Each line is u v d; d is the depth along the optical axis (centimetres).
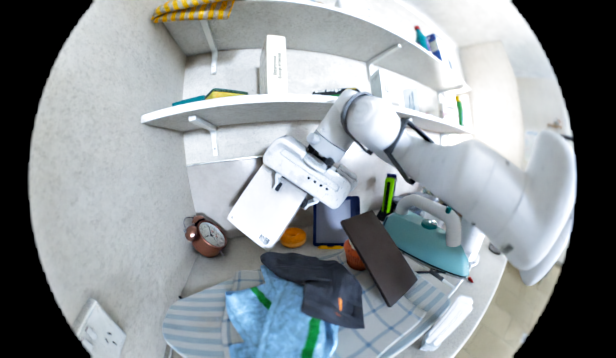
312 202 36.1
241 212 37.2
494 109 69.9
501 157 7.3
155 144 28.6
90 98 6.7
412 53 42.9
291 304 18.1
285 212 36.5
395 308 17.7
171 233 32.2
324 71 55.1
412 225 30.7
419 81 68.9
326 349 12.0
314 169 32.4
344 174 32.9
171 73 31.6
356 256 26.6
